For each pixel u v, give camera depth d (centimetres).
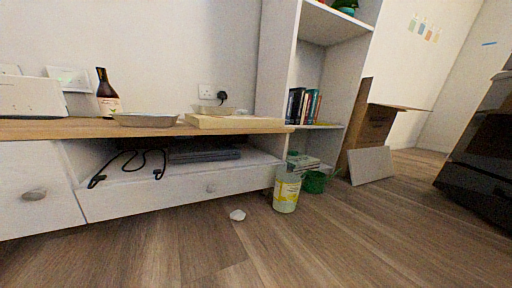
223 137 91.4
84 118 59.2
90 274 38.5
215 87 81.0
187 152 58.5
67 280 37.0
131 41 62.7
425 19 131.9
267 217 61.9
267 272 41.1
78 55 58.2
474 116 76.9
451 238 56.0
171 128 45.9
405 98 164.4
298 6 57.0
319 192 80.6
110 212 44.9
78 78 58.3
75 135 35.5
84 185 41.6
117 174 47.9
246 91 90.0
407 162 144.4
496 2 153.7
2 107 46.9
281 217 62.3
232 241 50.1
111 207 44.5
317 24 73.1
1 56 51.3
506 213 59.1
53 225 40.2
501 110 66.7
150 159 62.0
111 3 57.0
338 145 99.5
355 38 83.8
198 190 54.3
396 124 176.4
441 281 41.1
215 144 72.7
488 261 47.6
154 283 37.3
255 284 38.2
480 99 167.7
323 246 49.9
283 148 67.0
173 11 64.7
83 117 62.2
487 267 45.7
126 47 62.8
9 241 46.2
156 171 49.4
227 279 39.0
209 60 76.6
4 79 45.2
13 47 51.6
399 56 135.5
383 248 50.4
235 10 73.6
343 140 97.9
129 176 47.0
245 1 73.9
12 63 52.7
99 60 60.9
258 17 78.7
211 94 81.8
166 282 37.7
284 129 60.1
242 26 77.2
